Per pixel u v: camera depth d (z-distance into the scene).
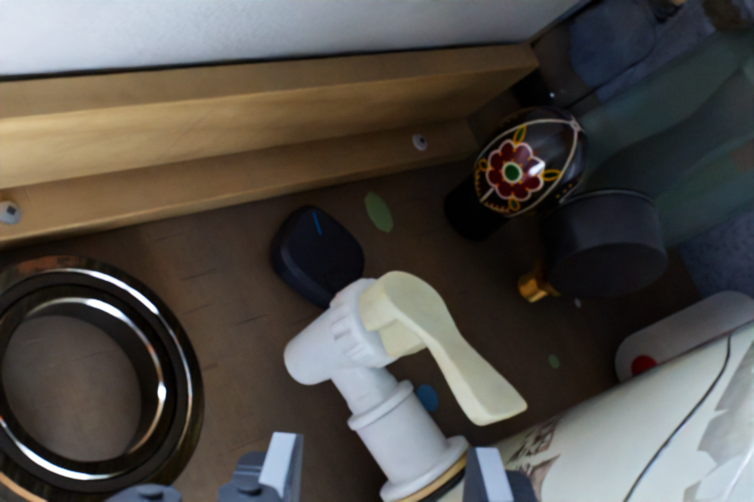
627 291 0.495
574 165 0.455
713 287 0.620
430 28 0.420
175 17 0.314
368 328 0.345
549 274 0.477
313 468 0.389
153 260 0.382
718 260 0.615
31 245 0.354
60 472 0.313
